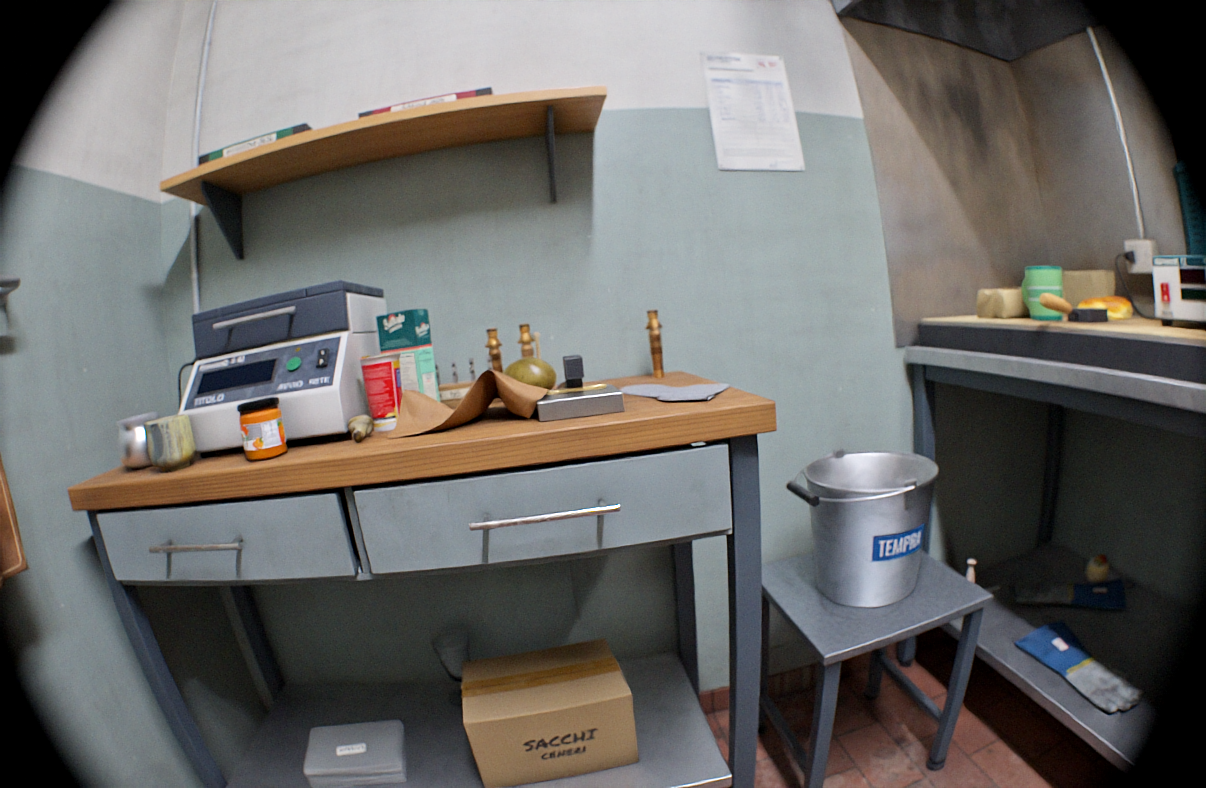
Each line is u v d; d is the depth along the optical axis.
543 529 0.702
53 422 0.639
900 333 1.239
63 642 0.557
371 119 0.855
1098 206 1.012
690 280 1.172
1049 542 1.341
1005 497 1.365
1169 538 0.867
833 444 1.265
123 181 0.828
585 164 1.112
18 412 0.543
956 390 1.288
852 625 0.873
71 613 0.601
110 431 0.817
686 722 0.995
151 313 0.987
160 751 0.719
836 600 0.956
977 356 0.968
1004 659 0.918
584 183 1.118
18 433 0.540
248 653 1.185
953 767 0.903
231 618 1.167
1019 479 1.364
